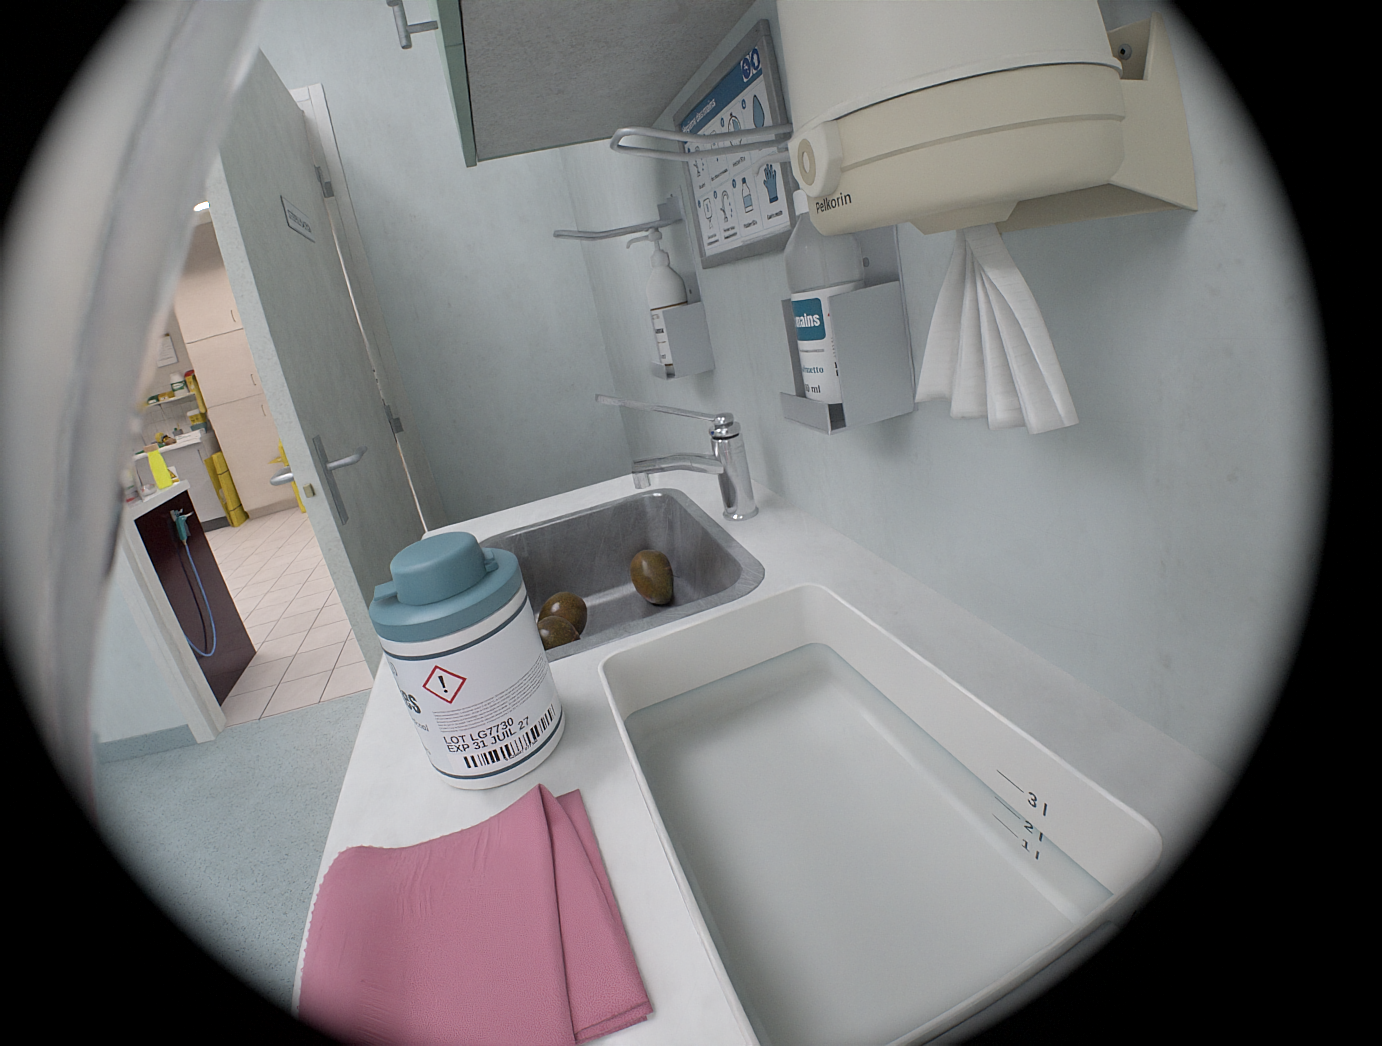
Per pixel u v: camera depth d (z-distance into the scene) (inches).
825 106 10.37
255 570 153.30
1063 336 14.34
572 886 13.43
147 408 212.50
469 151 35.44
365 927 12.19
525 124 33.57
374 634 41.85
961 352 12.59
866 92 9.56
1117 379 13.13
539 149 39.63
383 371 76.78
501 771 17.53
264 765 72.32
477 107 28.96
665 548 41.15
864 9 9.13
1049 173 8.86
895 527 24.48
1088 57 8.30
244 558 166.23
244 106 41.54
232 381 201.56
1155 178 9.69
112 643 73.90
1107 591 14.78
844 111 9.90
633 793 16.48
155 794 68.06
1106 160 8.99
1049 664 17.36
